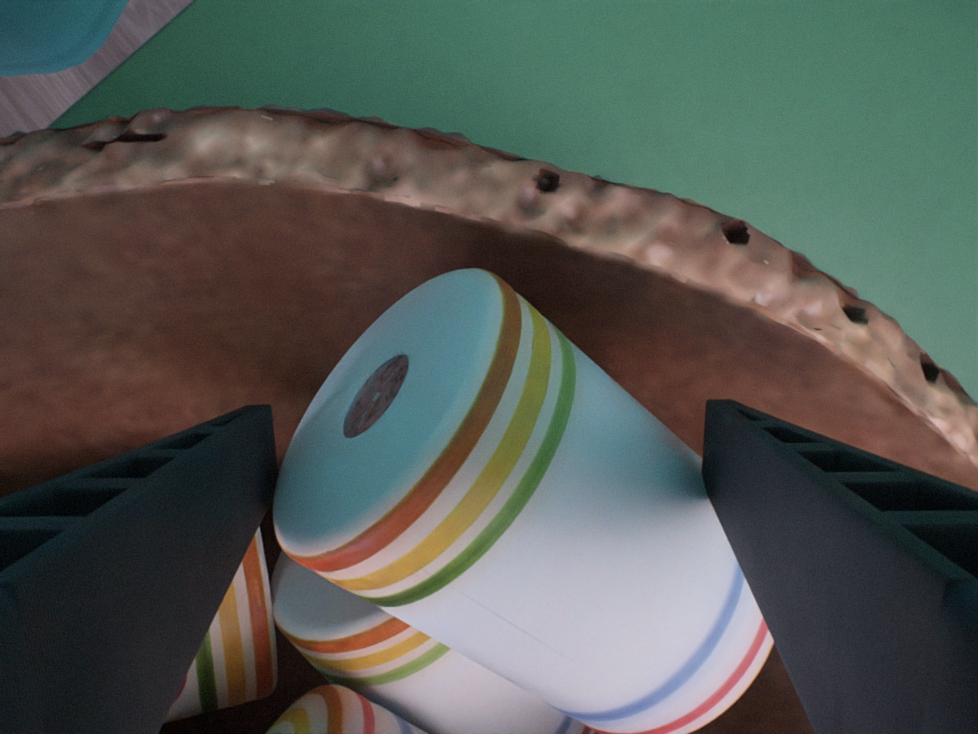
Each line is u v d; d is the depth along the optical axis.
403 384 0.110
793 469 0.086
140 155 0.118
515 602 0.106
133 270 0.139
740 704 0.204
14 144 0.120
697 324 0.130
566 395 0.106
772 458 0.092
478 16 0.234
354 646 0.147
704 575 0.117
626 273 0.124
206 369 0.170
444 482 0.095
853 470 0.090
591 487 0.105
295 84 0.235
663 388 0.151
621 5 0.234
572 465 0.104
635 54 0.235
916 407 0.122
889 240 0.239
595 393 0.111
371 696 0.157
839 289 0.124
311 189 0.119
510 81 0.235
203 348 0.164
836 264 0.240
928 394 0.124
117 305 0.148
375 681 0.153
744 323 0.124
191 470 0.092
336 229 0.129
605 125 0.236
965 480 0.128
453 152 0.122
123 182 0.117
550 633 0.110
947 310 0.241
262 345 0.164
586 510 0.105
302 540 0.105
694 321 0.129
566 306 0.138
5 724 0.058
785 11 0.234
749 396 0.142
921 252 0.239
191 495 0.092
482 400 0.096
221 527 0.102
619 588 0.109
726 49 0.235
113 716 0.073
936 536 0.069
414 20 0.234
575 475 0.104
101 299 0.146
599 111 0.236
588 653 0.113
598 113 0.236
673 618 0.115
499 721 0.164
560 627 0.109
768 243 0.121
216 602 0.100
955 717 0.055
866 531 0.069
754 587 0.100
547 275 0.131
